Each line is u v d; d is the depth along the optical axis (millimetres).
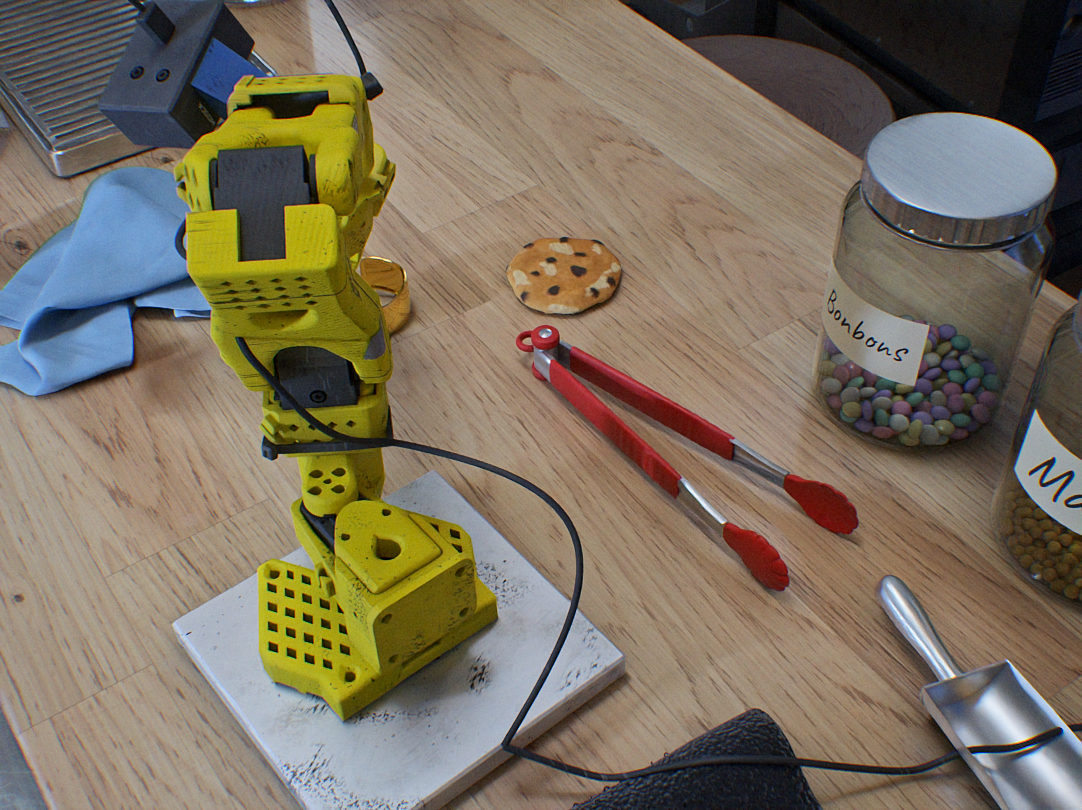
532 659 598
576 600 549
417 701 584
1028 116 1891
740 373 751
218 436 722
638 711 596
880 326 652
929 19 1997
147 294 790
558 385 729
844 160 896
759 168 892
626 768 576
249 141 497
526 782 572
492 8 1051
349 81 557
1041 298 792
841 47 2205
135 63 638
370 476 628
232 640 608
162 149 918
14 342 760
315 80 552
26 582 653
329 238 442
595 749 583
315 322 488
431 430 723
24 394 748
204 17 635
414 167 899
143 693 607
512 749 553
